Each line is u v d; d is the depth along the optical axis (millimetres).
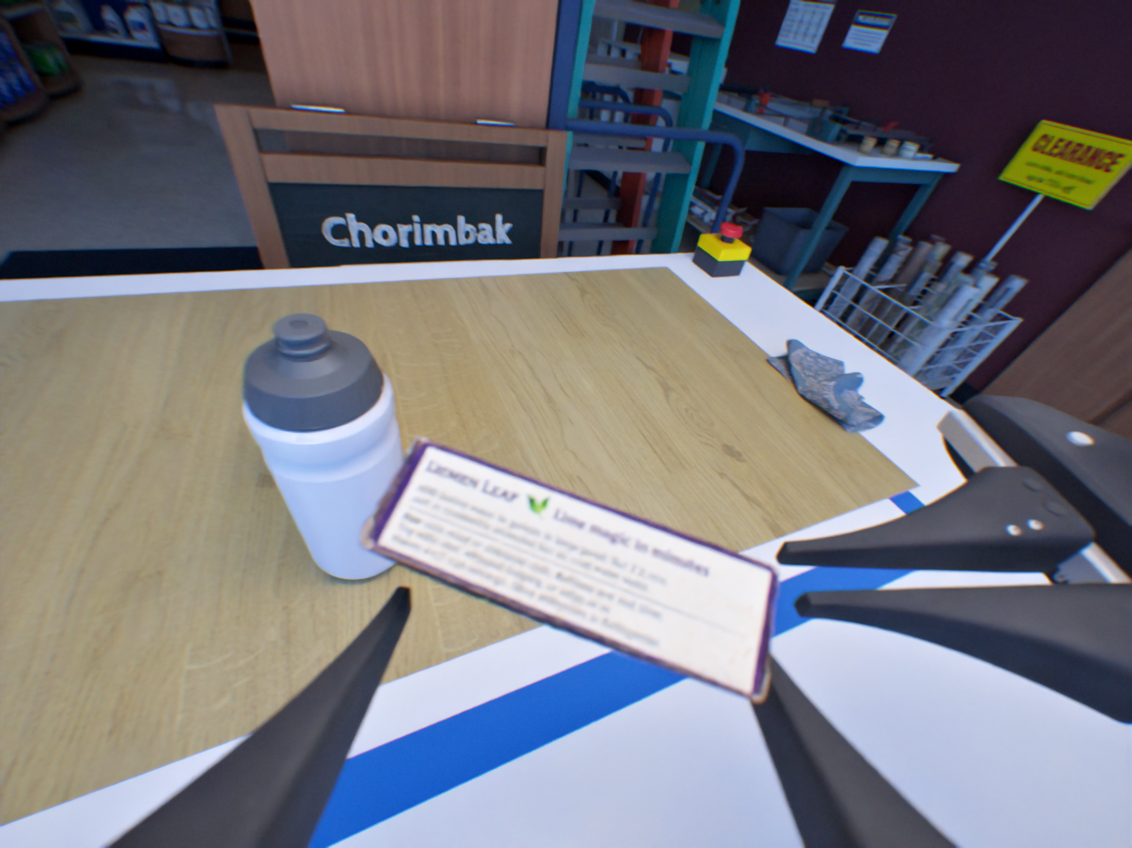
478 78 847
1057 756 317
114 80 4241
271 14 692
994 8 1923
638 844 251
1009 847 275
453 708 285
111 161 2905
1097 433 146
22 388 414
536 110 921
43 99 3304
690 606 89
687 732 294
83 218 2339
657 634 87
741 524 423
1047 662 108
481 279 692
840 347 706
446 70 821
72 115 3406
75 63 4471
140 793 237
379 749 264
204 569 322
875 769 77
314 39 729
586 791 264
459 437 450
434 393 491
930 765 301
